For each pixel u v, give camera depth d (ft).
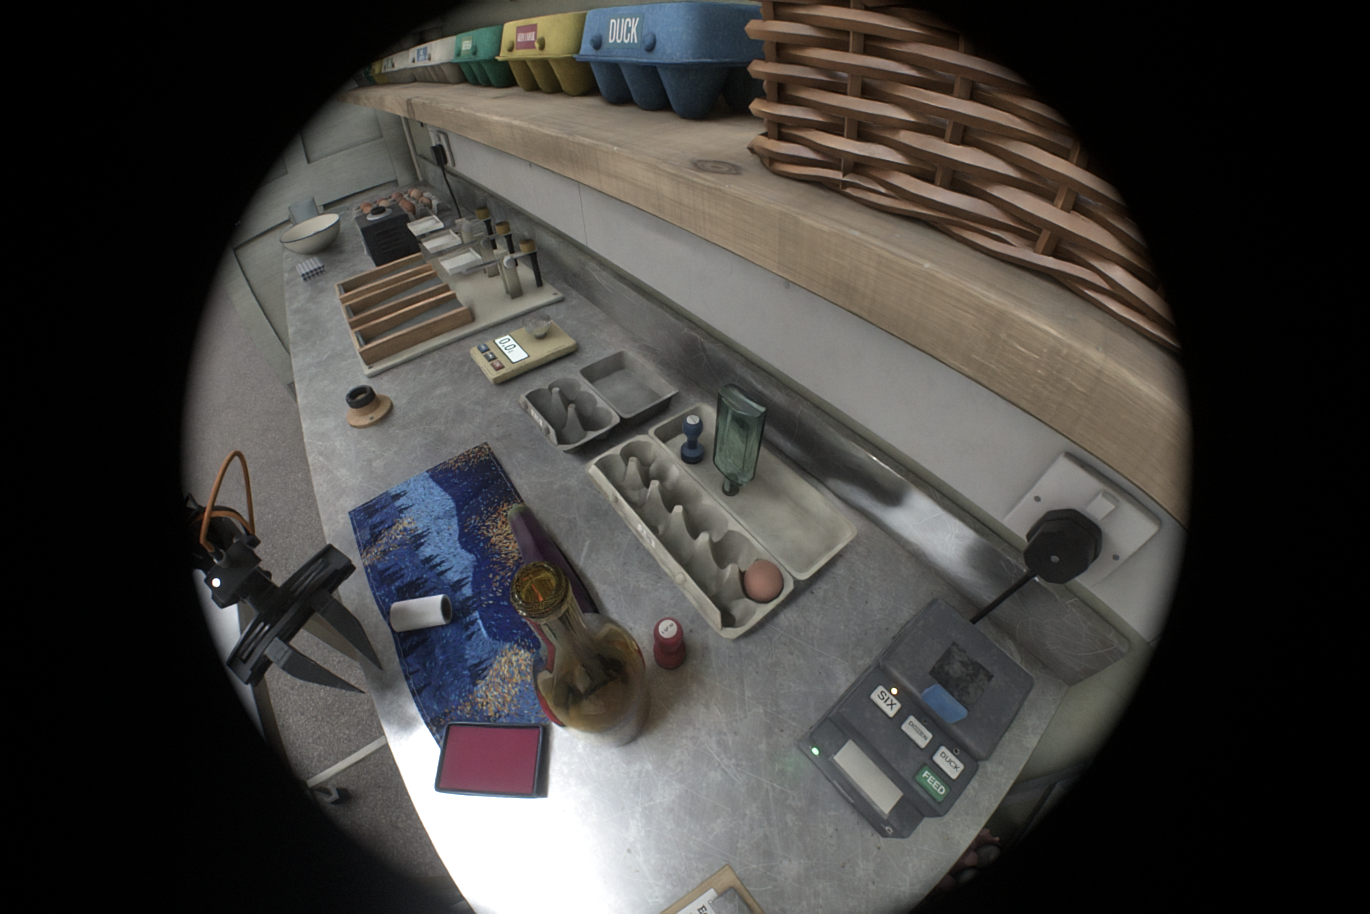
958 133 0.409
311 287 3.428
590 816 1.195
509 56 1.212
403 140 5.336
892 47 0.400
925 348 0.479
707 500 1.822
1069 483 0.939
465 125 1.231
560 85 1.271
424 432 2.241
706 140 0.778
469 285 3.225
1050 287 0.416
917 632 1.226
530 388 2.474
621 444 2.031
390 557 1.752
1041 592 1.352
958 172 0.442
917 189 0.469
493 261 2.865
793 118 0.541
